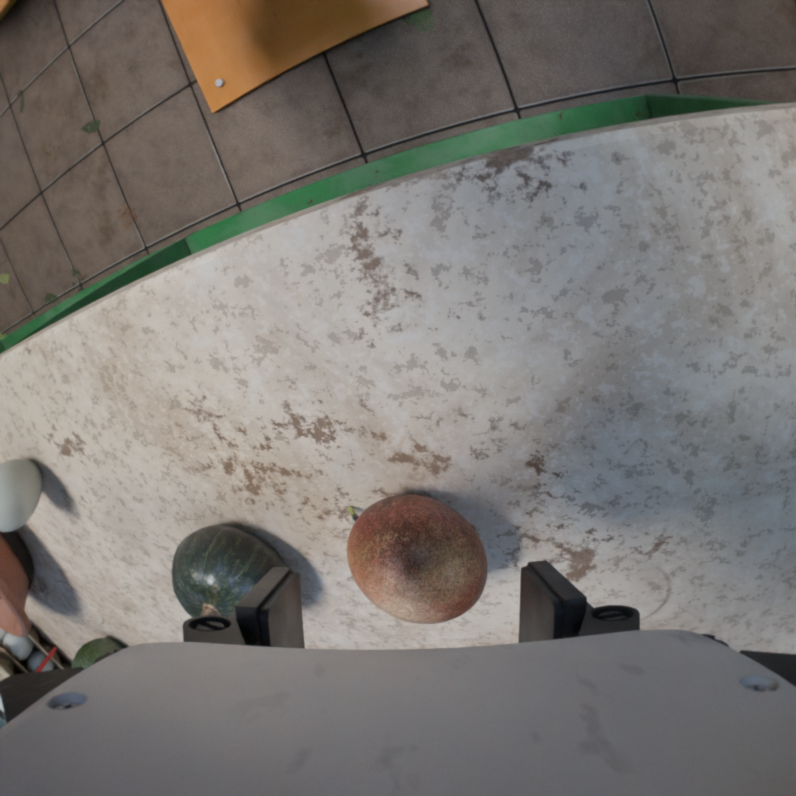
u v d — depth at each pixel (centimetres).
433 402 21.3
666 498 20.8
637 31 69.4
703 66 68.9
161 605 38.4
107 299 23.2
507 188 16.2
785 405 17.1
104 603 42.8
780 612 22.8
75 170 110.6
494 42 77.7
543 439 20.9
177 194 108.5
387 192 17.4
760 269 14.9
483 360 19.8
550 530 23.3
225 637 9.4
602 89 77.3
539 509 22.8
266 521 28.0
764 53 63.1
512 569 25.3
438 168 17.8
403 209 17.5
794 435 17.6
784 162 12.8
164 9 84.4
